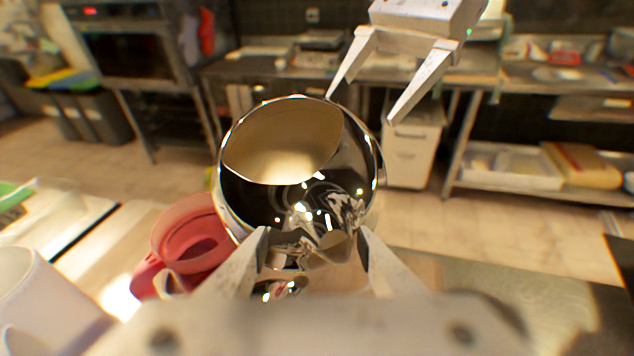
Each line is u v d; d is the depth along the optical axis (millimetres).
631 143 2082
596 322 512
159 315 71
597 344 483
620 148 2123
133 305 581
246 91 1853
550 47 1852
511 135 2281
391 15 305
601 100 1397
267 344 62
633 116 1369
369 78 1635
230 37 2295
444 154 2542
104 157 2814
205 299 77
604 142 2127
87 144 3052
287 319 69
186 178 2459
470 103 1604
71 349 428
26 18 2884
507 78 1471
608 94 1364
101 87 2682
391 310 73
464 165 2060
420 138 1749
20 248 415
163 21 1674
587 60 1682
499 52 1518
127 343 62
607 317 518
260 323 68
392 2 308
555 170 1854
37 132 3356
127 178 2503
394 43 333
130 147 2952
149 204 835
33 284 376
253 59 2102
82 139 3115
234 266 135
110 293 606
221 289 116
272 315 71
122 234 744
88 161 2770
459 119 2316
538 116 2142
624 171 1932
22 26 2944
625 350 474
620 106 1390
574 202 1998
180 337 64
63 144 3079
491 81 1470
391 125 287
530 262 1630
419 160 1902
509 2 1787
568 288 566
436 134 1758
